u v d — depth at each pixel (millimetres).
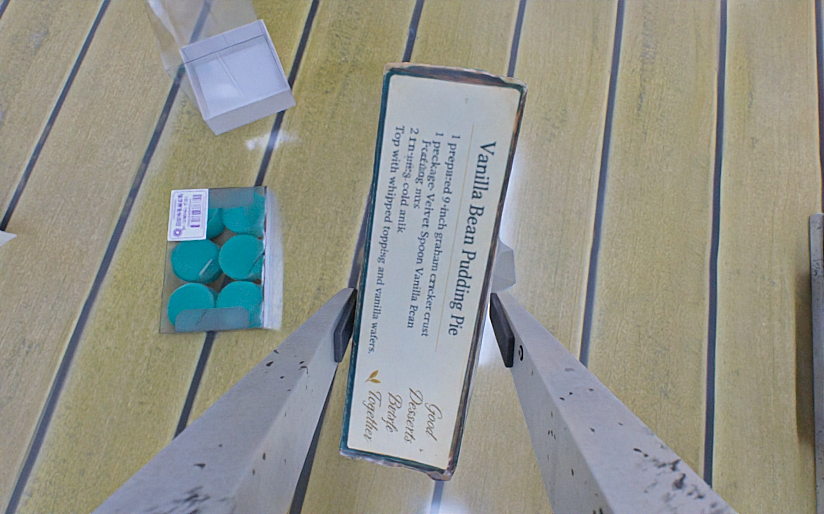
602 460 62
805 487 363
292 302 396
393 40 466
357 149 434
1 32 463
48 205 416
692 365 386
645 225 418
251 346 386
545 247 411
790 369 386
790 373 385
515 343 111
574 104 450
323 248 409
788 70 463
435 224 107
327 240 411
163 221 413
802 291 404
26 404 372
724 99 453
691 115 448
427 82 100
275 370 88
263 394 79
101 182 422
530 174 430
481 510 356
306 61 459
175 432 368
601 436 67
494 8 478
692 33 473
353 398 124
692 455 368
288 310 394
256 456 62
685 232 417
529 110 447
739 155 438
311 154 432
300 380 84
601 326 394
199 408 372
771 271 408
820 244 404
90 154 430
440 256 109
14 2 473
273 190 422
